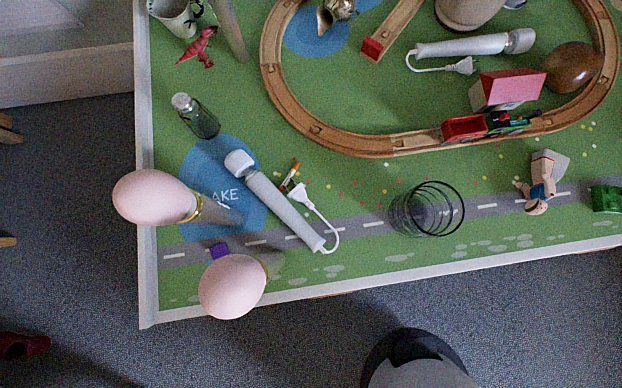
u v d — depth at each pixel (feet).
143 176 0.597
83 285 2.704
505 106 1.475
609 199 1.374
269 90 1.501
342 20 1.557
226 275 0.549
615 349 2.638
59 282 2.708
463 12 1.463
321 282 1.330
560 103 1.546
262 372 2.562
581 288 2.752
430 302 2.708
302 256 1.355
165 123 1.494
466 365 2.594
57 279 2.713
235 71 1.565
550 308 2.709
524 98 1.378
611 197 1.376
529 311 2.701
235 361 2.579
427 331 2.652
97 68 2.712
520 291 2.739
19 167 2.947
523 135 1.462
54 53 2.505
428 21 1.651
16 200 2.873
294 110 1.477
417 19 1.653
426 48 1.515
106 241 2.795
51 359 2.565
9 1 1.990
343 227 1.387
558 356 2.619
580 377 2.584
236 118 1.505
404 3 1.630
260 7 1.658
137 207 0.579
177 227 1.378
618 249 2.837
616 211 1.361
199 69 1.565
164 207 0.617
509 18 1.662
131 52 2.607
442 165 1.462
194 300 1.307
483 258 1.364
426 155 1.473
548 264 2.797
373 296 2.714
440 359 2.334
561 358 2.616
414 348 2.384
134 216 0.591
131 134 3.040
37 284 2.701
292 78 1.560
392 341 2.600
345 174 1.445
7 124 2.989
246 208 1.402
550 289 2.747
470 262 1.359
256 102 1.526
